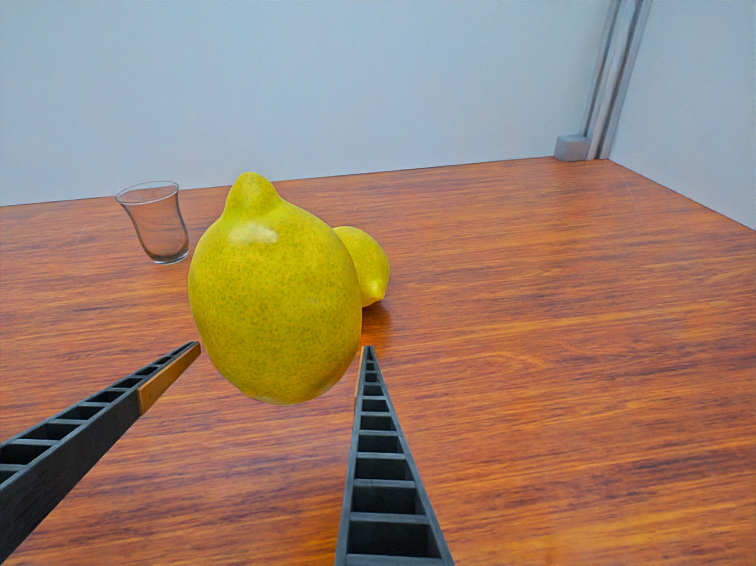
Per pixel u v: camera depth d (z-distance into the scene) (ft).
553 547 0.709
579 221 1.713
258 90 2.045
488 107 2.223
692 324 1.157
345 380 1.051
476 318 1.228
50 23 1.802
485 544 0.718
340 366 0.553
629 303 1.249
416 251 1.577
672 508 0.752
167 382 0.503
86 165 2.144
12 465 0.315
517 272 1.421
